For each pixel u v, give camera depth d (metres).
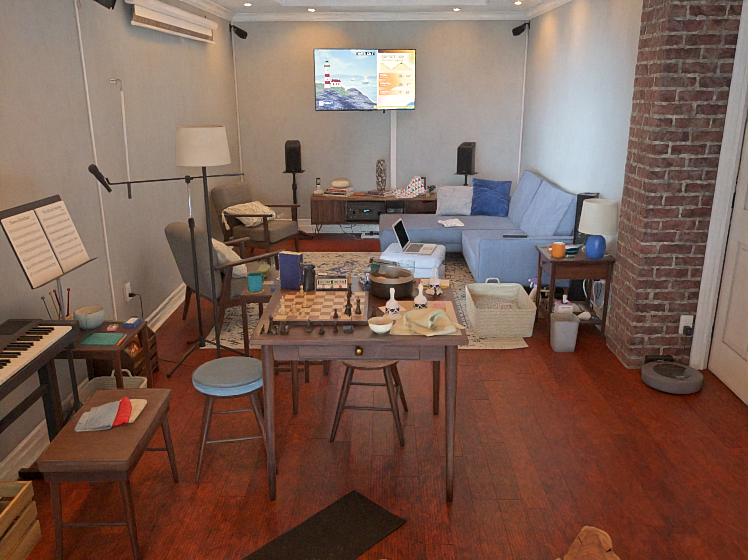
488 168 7.531
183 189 5.434
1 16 2.846
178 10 5.003
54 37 3.304
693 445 3.165
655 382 3.699
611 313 4.292
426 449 3.141
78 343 3.162
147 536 2.543
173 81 5.174
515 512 2.675
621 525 2.594
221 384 2.809
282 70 7.249
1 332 2.610
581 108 5.193
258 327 2.631
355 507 2.703
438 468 2.985
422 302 2.761
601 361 4.127
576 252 4.414
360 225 7.734
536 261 5.002
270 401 2.622
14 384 2.288
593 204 4.175
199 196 5.906
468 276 5.945
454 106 7.334
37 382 3.143
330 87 7.036
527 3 6.305
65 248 2.848
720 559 2.406
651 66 3.647
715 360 3.904
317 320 2.649
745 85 3.508
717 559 2.411
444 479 2.901
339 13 7.004
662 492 2.802
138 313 4.437
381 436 3.258
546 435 3.261
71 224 2.940
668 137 3.611
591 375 3.930
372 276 2.979
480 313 4.454
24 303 3.029
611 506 2.711
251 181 7.617
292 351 2.572
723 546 2.474
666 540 2.508
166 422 2.776
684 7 3.413
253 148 7.505
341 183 7.288
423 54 7.177
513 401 3.612
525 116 7.244
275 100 7.344
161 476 2.933
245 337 3.766
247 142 7.486
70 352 2.897
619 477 2.910
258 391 3.116
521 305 4.909
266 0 5.996
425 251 5.137
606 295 4.358
